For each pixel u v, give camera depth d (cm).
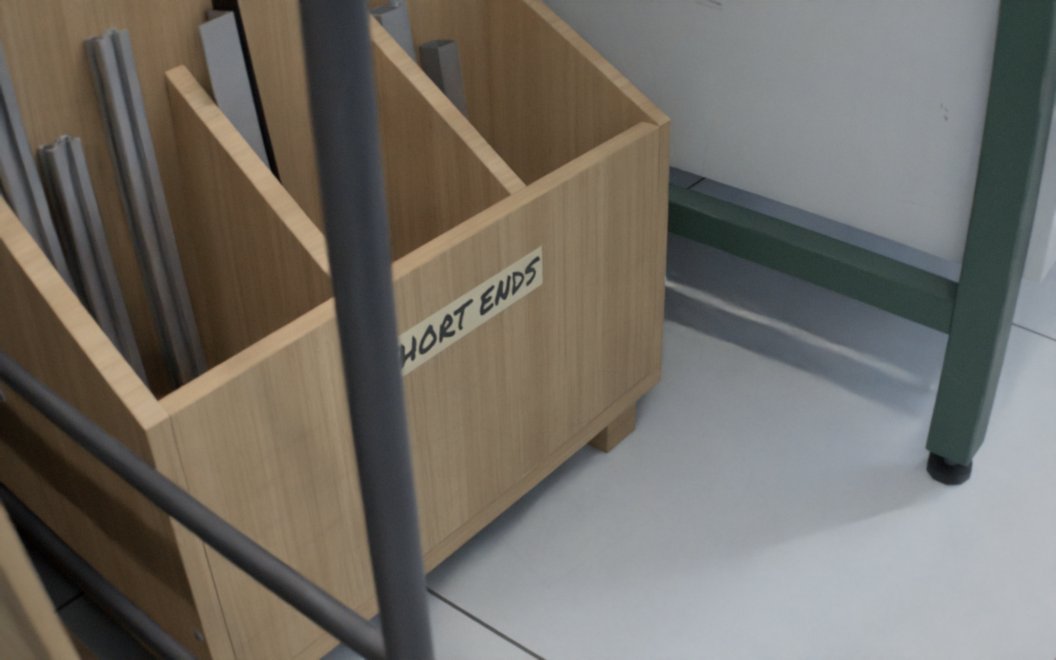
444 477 74.9
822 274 88.2
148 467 46.0
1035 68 68.3
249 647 65.1
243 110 68.2
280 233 65.3
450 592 81.3
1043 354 102.3
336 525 67.8
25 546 85.7
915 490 87.8
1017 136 71.4
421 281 66.4
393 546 33.4
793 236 89.7
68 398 59.7
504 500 81.6
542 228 74.0
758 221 91.9
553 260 76.2
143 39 64.3
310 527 66.0
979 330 80.0
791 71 86.1
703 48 90.6
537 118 88.5
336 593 70.0
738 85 90.0
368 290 28.7
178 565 59.3
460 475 76.2
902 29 78.1
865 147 84.7
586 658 75.7
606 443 93.0
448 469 74.9
